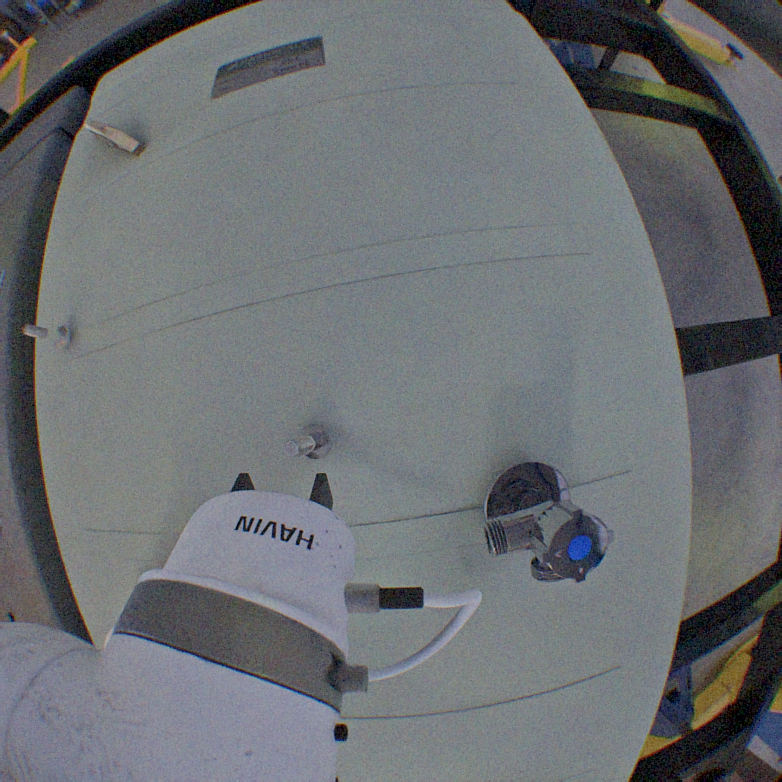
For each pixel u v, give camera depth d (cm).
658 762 29.3
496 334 23.1
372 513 23.1
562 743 20.4
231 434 24.0
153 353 24.9
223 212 25.1
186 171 25.7
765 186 29.0
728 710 30.6
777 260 32.0
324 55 25.5
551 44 65.7
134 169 26.3
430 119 24.3
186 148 25.9
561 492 20.5
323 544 12.1
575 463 22.3
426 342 23.4
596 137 23.2
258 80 25.9
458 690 21.8
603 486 21.9
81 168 27.4
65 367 25.7
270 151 25.1
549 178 23.4
